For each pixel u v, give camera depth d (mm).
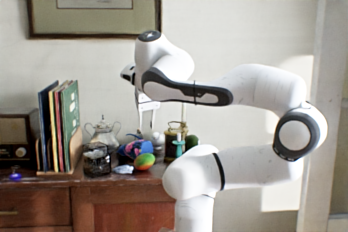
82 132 1814
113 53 1733
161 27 1695
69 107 1474
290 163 913
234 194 1953
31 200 1411
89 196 1424
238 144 1887
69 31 1677
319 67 1208
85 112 1791
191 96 971
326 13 1168
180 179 970
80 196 1422
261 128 1875
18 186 1382
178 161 1015
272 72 922
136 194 1437
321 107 1243
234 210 1976
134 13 1678
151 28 1700
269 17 1744
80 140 1664
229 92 936
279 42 1776
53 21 1662
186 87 963
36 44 1698
